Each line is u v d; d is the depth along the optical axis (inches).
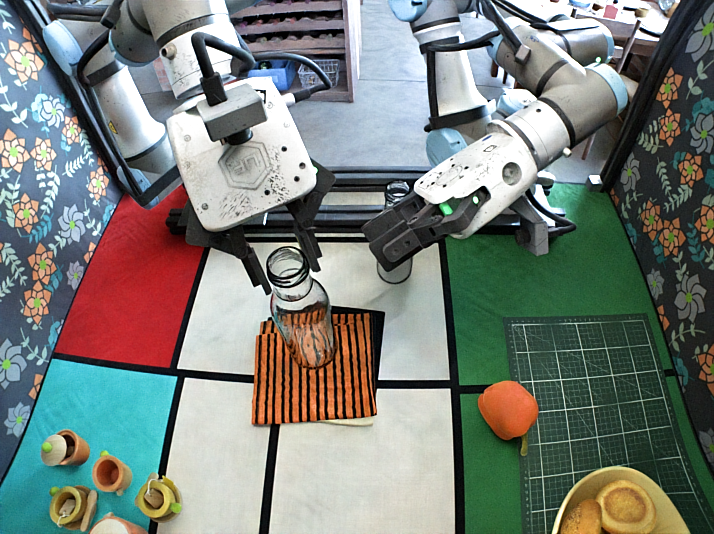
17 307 21.65
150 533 17.87
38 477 19.42
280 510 18.96
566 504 15.57
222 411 22.44
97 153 30.25
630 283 26.07
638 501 14.65
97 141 29.53
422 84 105.14
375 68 111.82
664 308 23.63
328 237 29.98
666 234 23.52
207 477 20.04
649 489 15.54
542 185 30.63
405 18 19.80
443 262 28.12
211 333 25.61
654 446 18.89
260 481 19.95
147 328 25.97
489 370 23.20
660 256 24.31
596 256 27.72
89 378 23.67
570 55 14.92
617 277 26.47
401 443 20.98
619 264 27.15
